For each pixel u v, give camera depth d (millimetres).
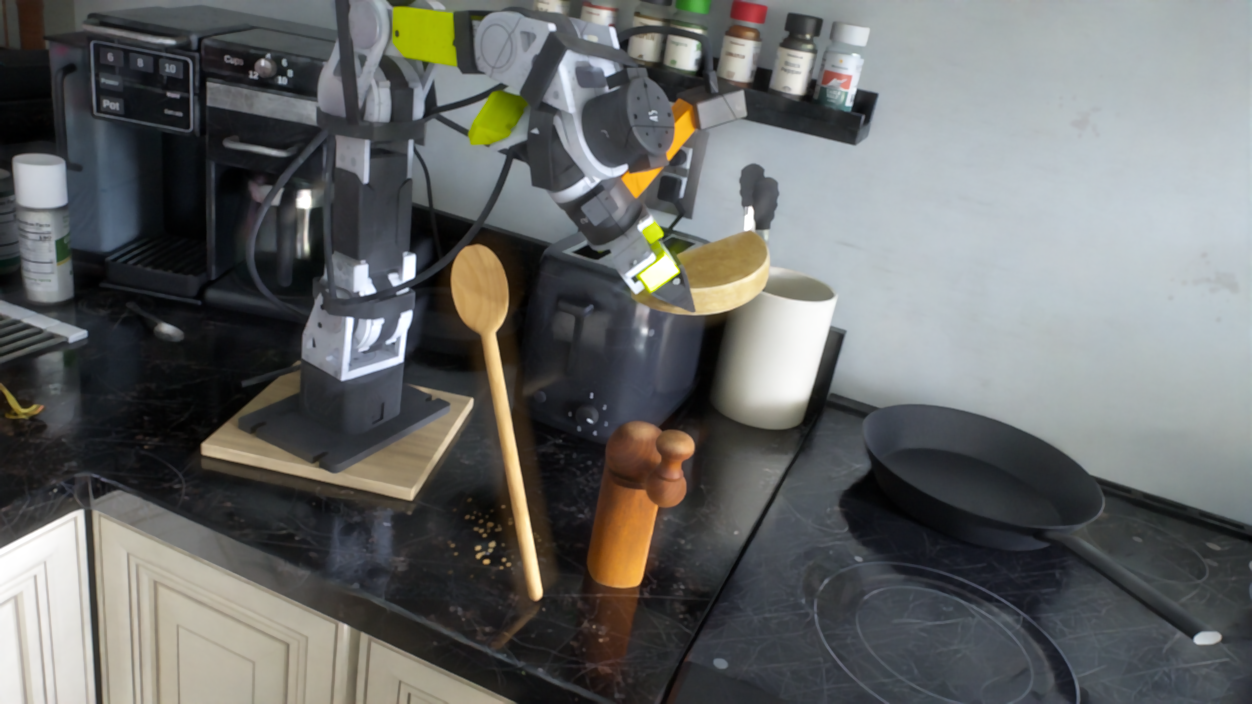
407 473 915
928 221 1162
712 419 1163
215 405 996
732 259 848
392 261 910
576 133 695
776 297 1098
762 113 1113
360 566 799
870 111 1138
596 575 831
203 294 1191
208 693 927
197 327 1155
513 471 789
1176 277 1078
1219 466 1123
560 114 702
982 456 1160
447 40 747
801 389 1153
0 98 1363
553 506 930
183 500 841
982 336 1180
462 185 1398
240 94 1085
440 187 1413
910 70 1117
